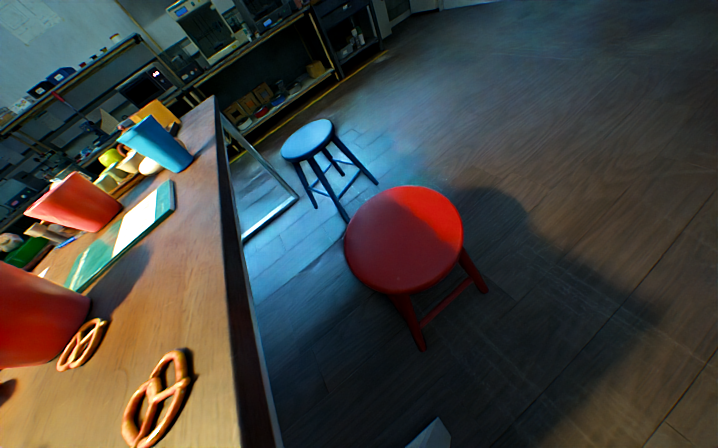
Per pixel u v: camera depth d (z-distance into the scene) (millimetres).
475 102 1376
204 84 2530
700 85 854
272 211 1466
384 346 750
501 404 557
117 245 304
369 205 568
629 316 557
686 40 1022
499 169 1004
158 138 371
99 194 406
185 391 128
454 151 1186
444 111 1445
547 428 500
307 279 1050
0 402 202
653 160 761
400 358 711
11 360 182
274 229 1386
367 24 2913
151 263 246
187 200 317
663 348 498
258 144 2435
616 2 1460
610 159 828
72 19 1767
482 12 2286
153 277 226
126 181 499
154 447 116
